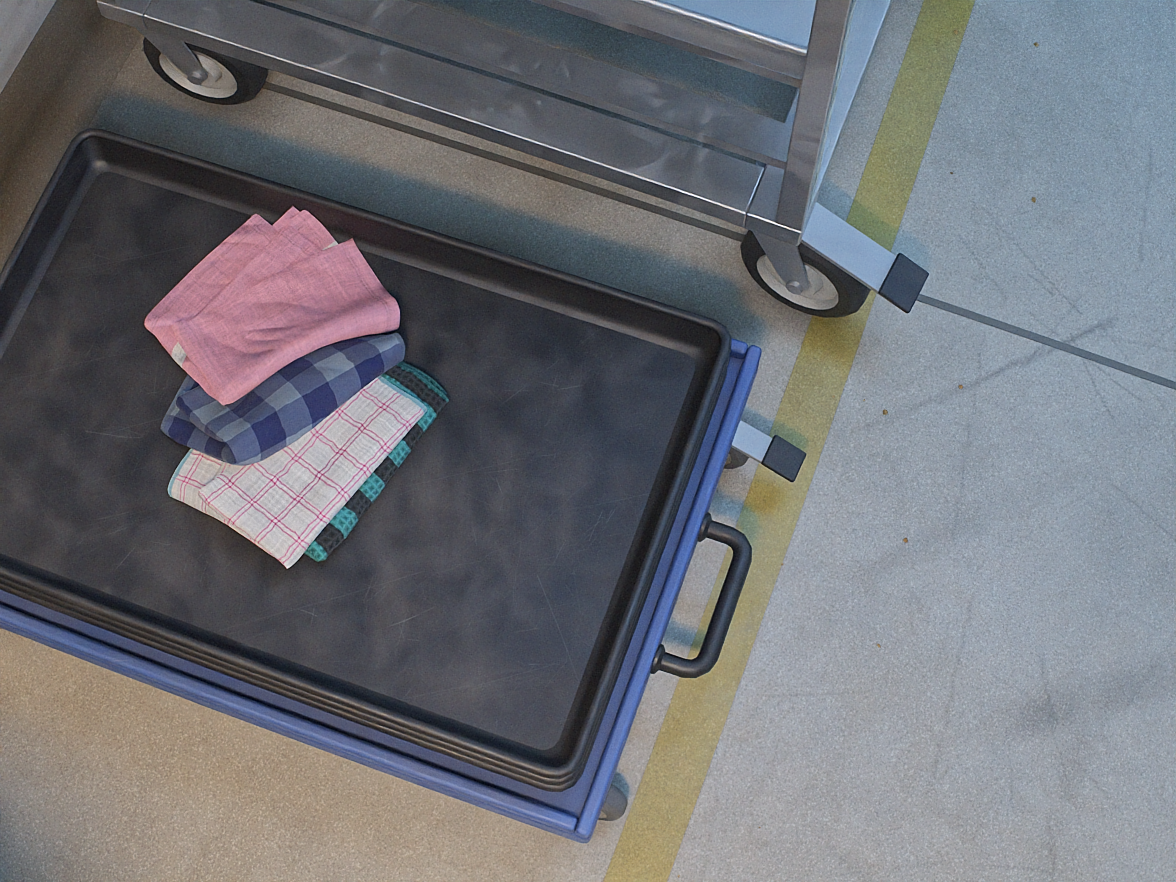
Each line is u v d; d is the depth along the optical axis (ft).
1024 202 5.900
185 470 4.884
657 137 5.292
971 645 5.334
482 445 4.955
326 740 4.768
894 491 5.520
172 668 4.895
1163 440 5.578
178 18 5.468
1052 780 5.177
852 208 5.889
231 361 4.967
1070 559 5.433
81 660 5.329
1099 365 5.676
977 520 5.482
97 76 6.084
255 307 5.074
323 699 4.665
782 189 5.003
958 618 5.366
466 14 6.188
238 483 4.799
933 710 5.260
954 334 5.719
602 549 4.841
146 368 5.048
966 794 5.165
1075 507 5.496
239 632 4.758
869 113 6.030
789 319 5.740
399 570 4.822
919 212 5.886
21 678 5.308
